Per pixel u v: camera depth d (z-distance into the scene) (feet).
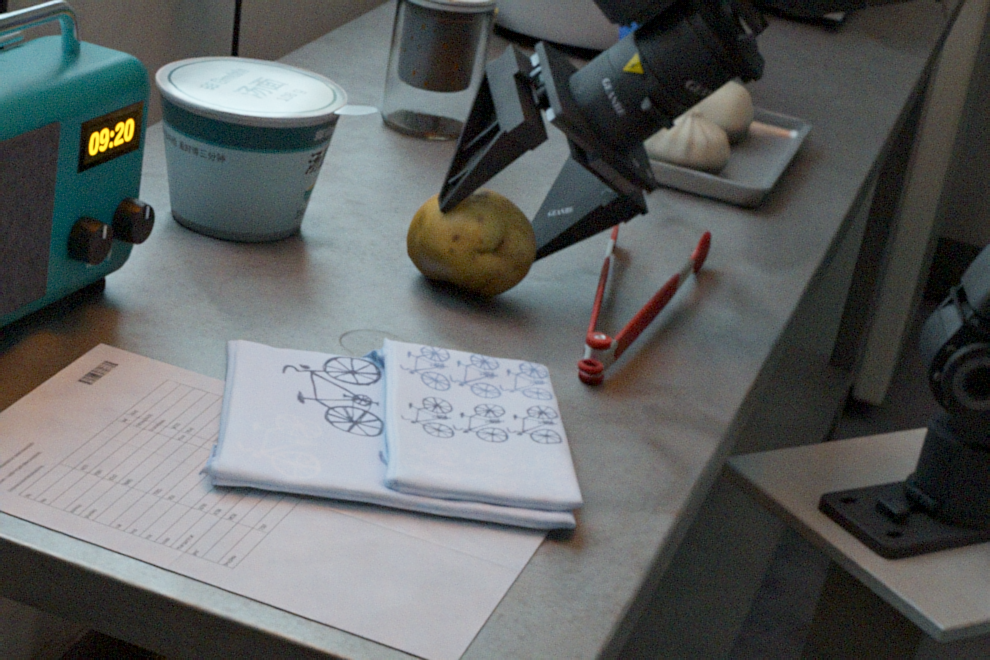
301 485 3.396
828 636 4.462
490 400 3.744
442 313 4.226
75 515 3.302
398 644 3.035
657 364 4.094
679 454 3.722
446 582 3.215
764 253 4.764
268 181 4.388
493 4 5.165
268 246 4.477
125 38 5.914
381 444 3.592
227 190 4.404
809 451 4.518
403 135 5.299
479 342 4.107
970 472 4.128
